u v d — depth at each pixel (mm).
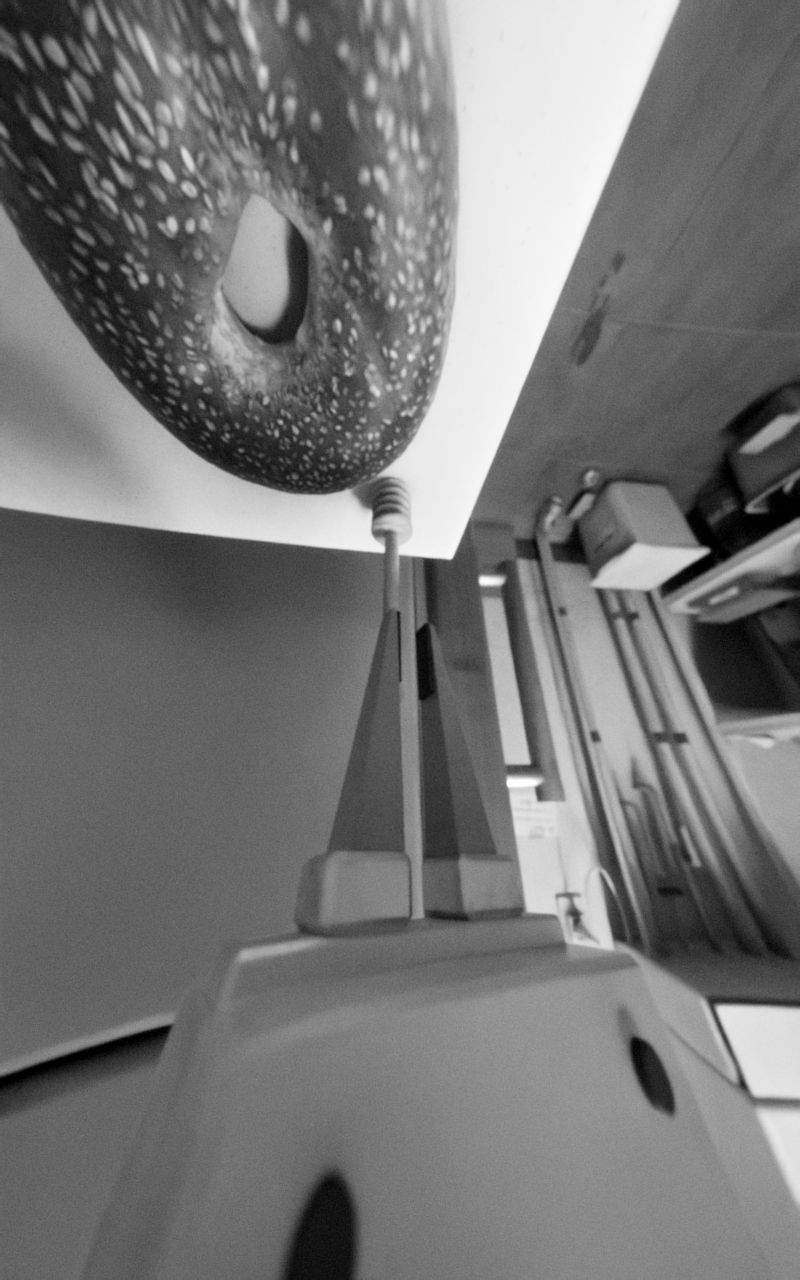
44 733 185
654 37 77
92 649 206
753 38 568
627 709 1109
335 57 63
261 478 119
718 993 650
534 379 852
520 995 51
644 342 807
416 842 190
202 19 62
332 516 171
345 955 54
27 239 79
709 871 864
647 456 1058
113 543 238
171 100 66
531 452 1024
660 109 589
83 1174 137
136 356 89
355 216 73
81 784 177
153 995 152
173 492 157
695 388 902
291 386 99
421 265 79
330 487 124
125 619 217
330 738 206
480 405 125
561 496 1179
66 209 73
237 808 183
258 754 196
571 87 78
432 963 60
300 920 62
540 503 1203
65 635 207
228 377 96
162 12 62
